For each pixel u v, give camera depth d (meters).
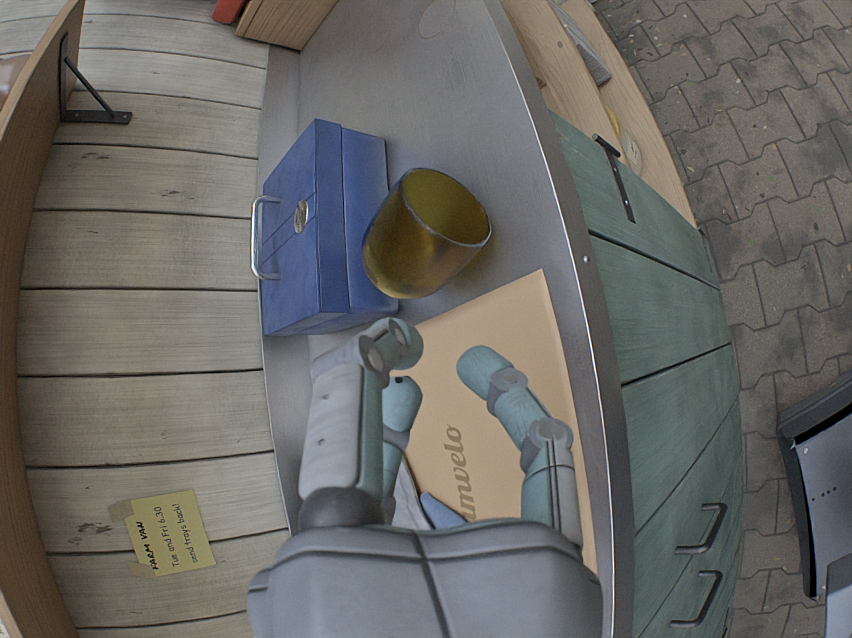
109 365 0.388
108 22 0.401
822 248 0.604
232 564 0.422
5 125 0.177
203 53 0.536
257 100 0.598
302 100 0.629
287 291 0.399
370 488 0.084
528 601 0.060
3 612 0.099
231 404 0.485
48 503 0.283
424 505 0.357
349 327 0.464
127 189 0.434
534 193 0.277
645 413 0.293
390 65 0.418
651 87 0.933
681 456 0.346
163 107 0.480
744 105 0.717
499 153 0.300
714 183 0.833
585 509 0.242
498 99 0.298
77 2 0.216
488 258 0.312
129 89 0.440
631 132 0.901
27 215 0.307
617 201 0.359
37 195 0.334
